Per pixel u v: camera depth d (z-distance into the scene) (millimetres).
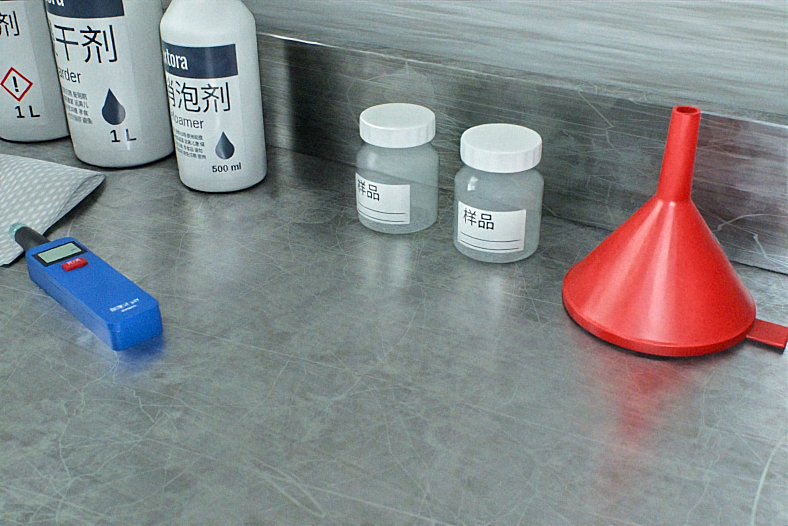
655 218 515
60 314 551
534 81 625
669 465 431
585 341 522
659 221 513
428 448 442
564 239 632
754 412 465
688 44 598
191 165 693
